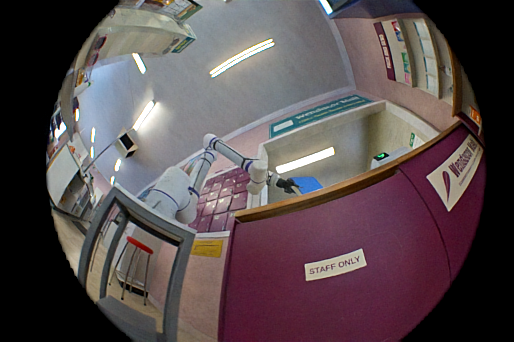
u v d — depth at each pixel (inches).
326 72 72.81
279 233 19.15
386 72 36.63
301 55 66.77
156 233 17.82
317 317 7.54
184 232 14.59
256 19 49.98
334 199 20.89
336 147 95.22
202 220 45.35
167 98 82.36
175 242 19.56
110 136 96.38
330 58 65.55
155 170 135.62
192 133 105.26
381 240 10.87
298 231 18.04
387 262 8.41
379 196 15.06
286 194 131.94
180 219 24.87
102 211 6.84
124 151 99.64
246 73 76.14
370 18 18.45
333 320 6.37
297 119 74.05
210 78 76.79
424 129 26.40
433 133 21.47
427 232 6.63
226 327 8.65
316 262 13.41
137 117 88.47
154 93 77.20
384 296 5.40
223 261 29.33
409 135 39.70
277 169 105.90
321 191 20.39
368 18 19.03
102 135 92.29
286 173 113.31
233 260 18.32
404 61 20.95
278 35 58.17
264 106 91.97
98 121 76.42
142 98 77.40
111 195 8.96
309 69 72.84
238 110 93.83
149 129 98.95
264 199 43.93
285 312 9.46
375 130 73.07
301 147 96.34
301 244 16.29
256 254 17.84
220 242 34.54
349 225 14.89
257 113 95.54
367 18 19.30
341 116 56.39
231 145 91.82
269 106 91.93
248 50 62.81
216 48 62.66
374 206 14.58
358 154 98.59
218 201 49.91
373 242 11.37
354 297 7.60
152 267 32.99
